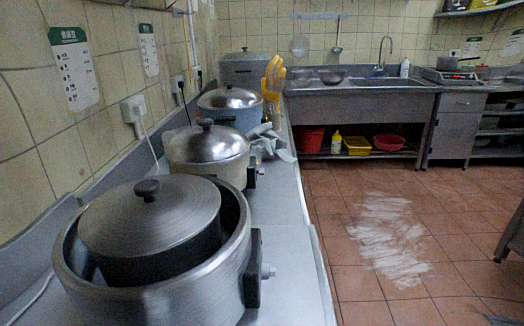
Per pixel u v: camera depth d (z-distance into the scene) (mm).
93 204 427
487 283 1440
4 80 503
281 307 463
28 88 544
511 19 2528
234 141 772
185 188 445
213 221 404
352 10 2546
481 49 2630
